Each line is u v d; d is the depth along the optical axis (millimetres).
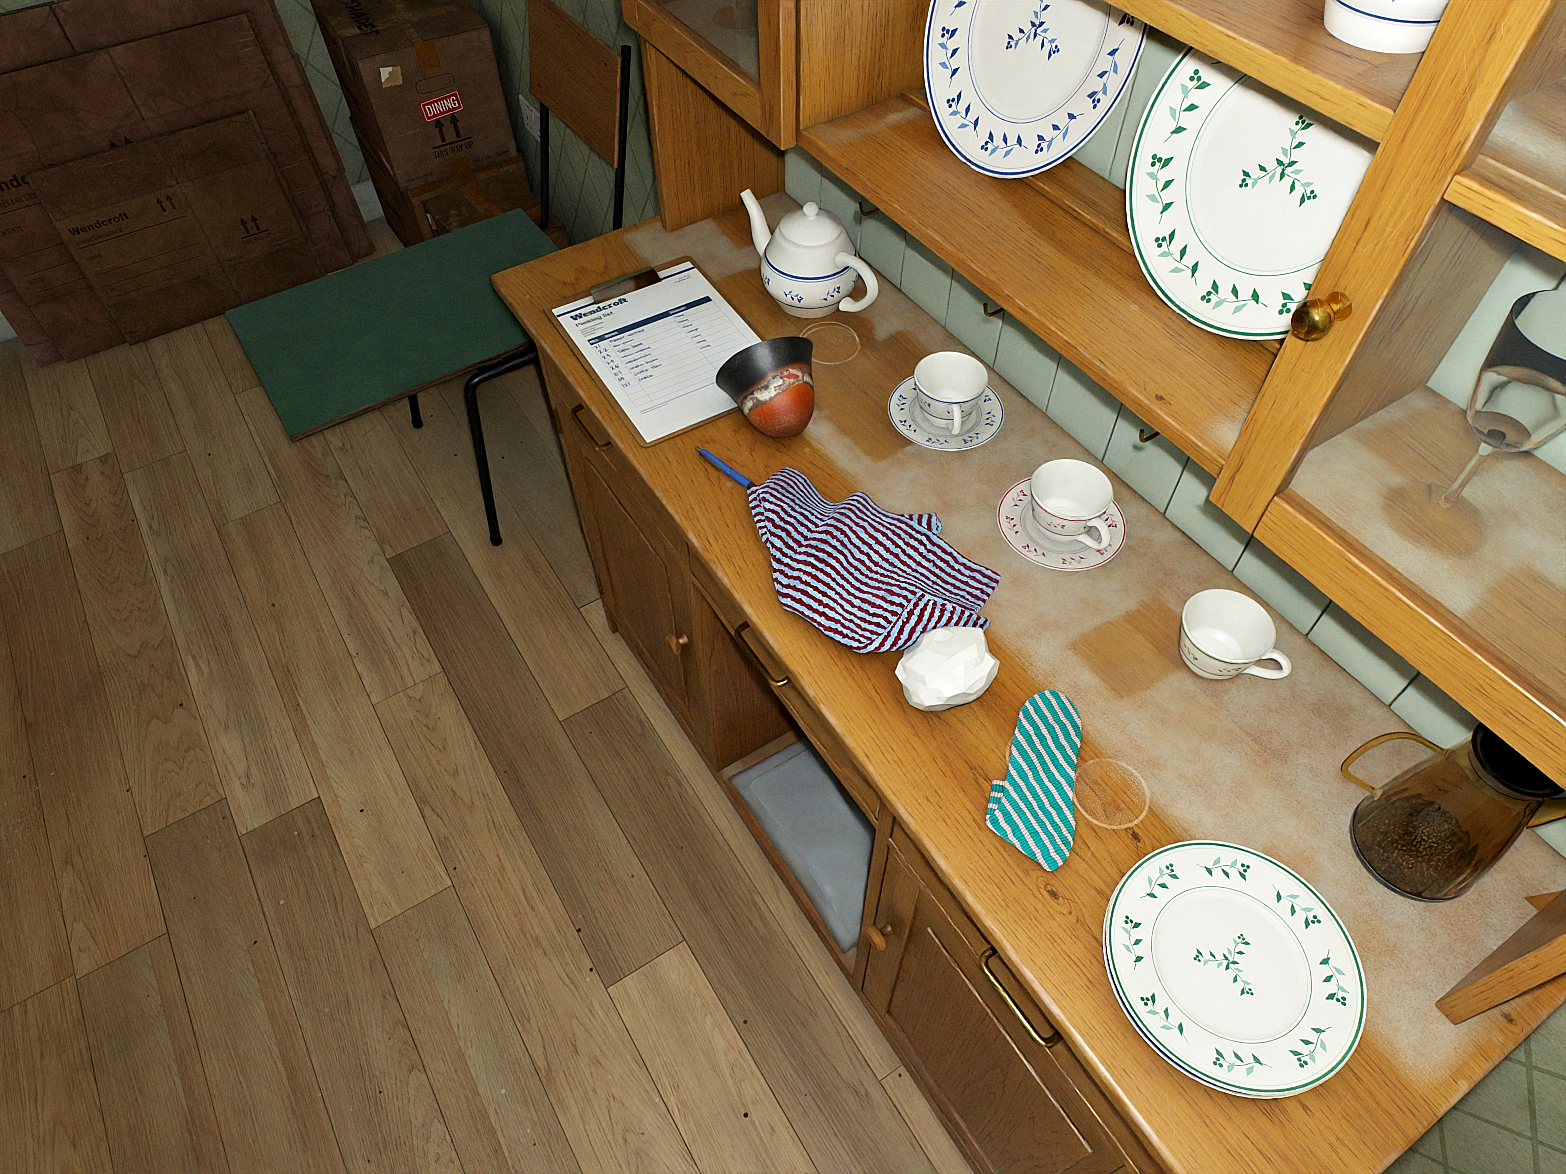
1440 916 846
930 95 1020
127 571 2236
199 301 2741
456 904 1764
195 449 2467
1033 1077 1043
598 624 2126
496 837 1838
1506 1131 1132
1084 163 995
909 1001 1345
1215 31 600
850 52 1009
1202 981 802
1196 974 805
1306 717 964
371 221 3053
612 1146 1531
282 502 2355
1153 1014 781
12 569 2245
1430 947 831
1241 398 786
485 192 2543
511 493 2359
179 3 2417
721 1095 1572
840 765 1134
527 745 1953
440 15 2417
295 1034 1638
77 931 1746
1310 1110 759
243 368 2648
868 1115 1551
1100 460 1174
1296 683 986
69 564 2251
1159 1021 778
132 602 2182
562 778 1909
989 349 1262
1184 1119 757
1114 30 861
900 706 979
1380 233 544
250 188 2666
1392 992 810
